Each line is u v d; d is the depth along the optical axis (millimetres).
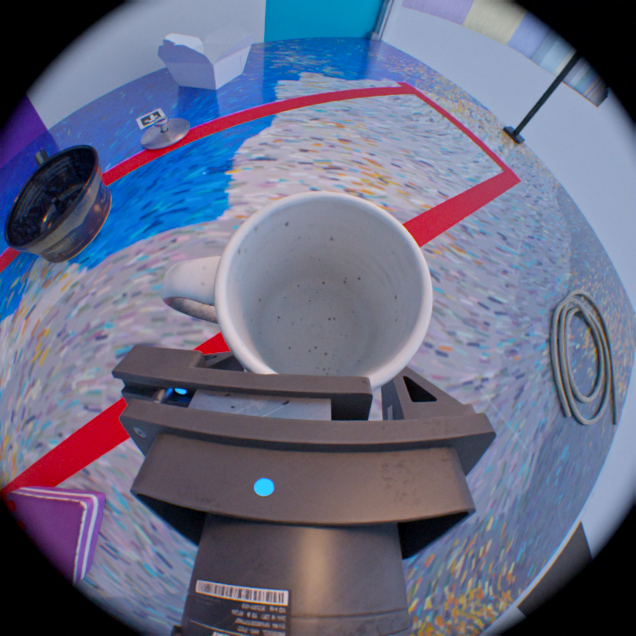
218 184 294
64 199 248
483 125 471
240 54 334
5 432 153
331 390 71
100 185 224
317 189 311
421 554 200
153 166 291
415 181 345
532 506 227
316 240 129
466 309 293
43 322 208
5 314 195
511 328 298
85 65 245
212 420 60
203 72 318
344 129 360
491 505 225
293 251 135
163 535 172
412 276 95
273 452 57
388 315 134
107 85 328
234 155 312
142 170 287
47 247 188
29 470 151
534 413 268
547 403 275
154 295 243
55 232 181
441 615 168
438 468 52
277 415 66
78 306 223
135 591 136
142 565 153
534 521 220
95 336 219
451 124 433
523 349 292
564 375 286
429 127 409
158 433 58
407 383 116
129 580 140
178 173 292
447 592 182
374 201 319
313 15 440
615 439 283
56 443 174
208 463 52
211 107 343
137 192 275
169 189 282
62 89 250
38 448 164
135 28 249
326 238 126
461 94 520
